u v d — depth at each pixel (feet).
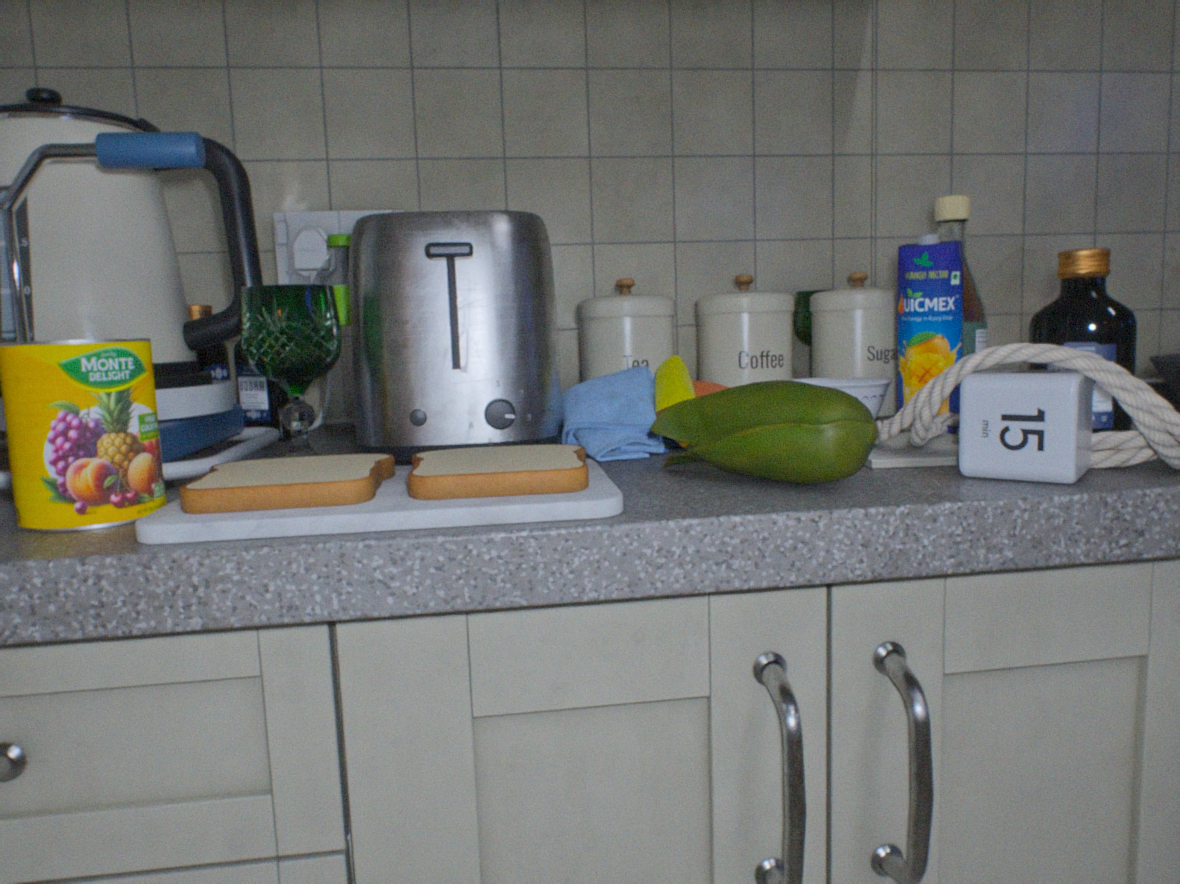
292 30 3.106
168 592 1.331
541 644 1.557
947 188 3.502
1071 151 3.553
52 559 1.308
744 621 1.603
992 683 1.717
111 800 1.514
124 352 1.534
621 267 3.366
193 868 1.532
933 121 3.460
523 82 3.233
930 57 3.427
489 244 2.079
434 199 3.242
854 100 3.408
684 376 2.307
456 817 1.575
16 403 1.480
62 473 1.488
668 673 1.596
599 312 2.740
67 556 1.319
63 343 1.466
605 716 1.617
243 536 1.391
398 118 3.190
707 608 1.591
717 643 1.601
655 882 1.673
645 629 1.580
